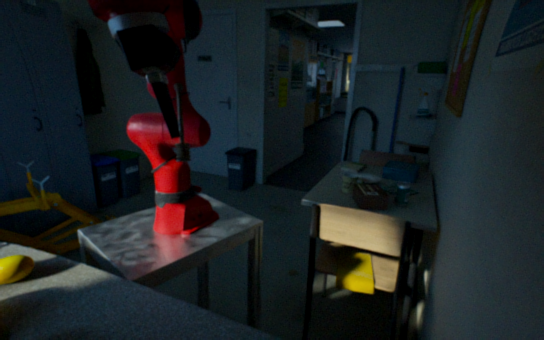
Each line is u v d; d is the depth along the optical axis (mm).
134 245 949
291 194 3665
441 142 1940
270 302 1910
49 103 2544
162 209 1009
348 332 1713
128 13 369
